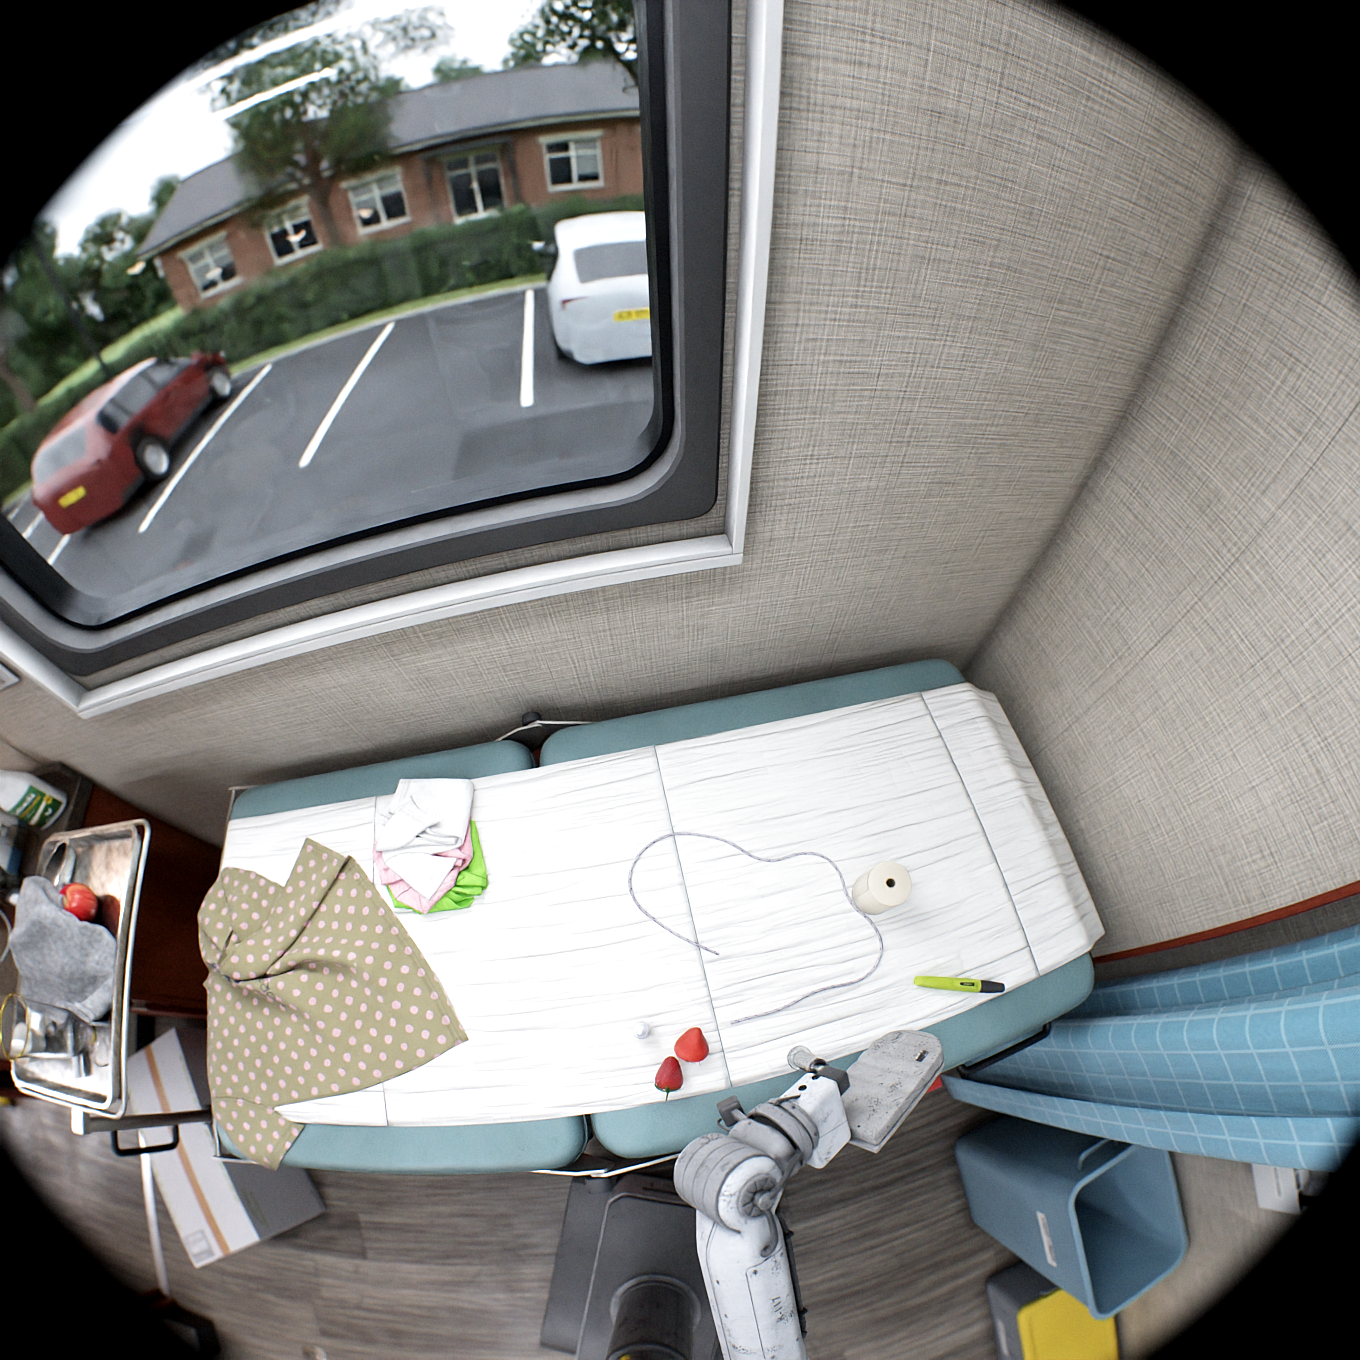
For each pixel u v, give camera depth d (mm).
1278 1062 275
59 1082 354
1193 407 419
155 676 528
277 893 660
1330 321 206
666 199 316
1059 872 664
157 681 525
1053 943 606
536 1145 504
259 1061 522
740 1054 564
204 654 543
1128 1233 565
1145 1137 418
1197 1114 342
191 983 852
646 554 595
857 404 496
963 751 775
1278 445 325
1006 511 674
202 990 878
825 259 356
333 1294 755
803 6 168
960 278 373
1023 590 853
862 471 578
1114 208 287
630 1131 517
